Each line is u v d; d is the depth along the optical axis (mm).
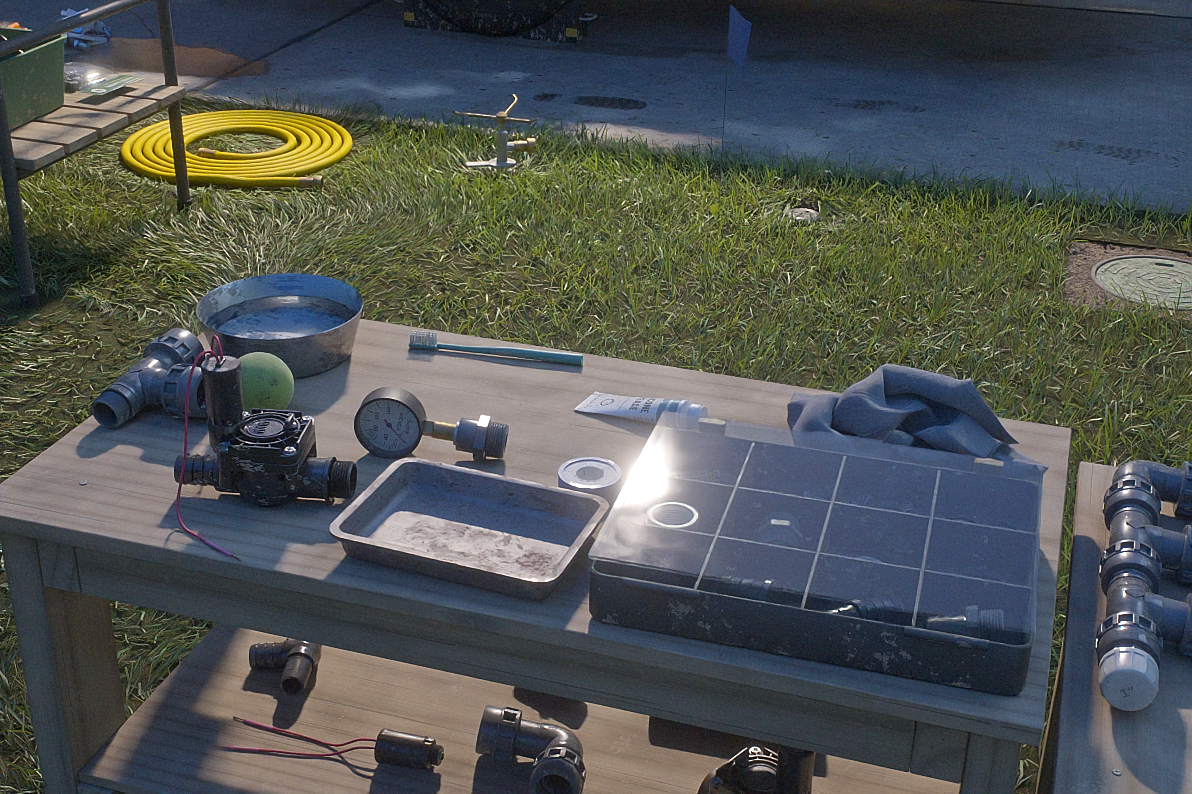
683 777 1491
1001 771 1155
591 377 1592
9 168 2657
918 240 3093
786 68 4316
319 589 1259
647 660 1187
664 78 4203
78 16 2780
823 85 4169
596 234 3121
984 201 3369
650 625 1192
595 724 1559
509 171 3491
